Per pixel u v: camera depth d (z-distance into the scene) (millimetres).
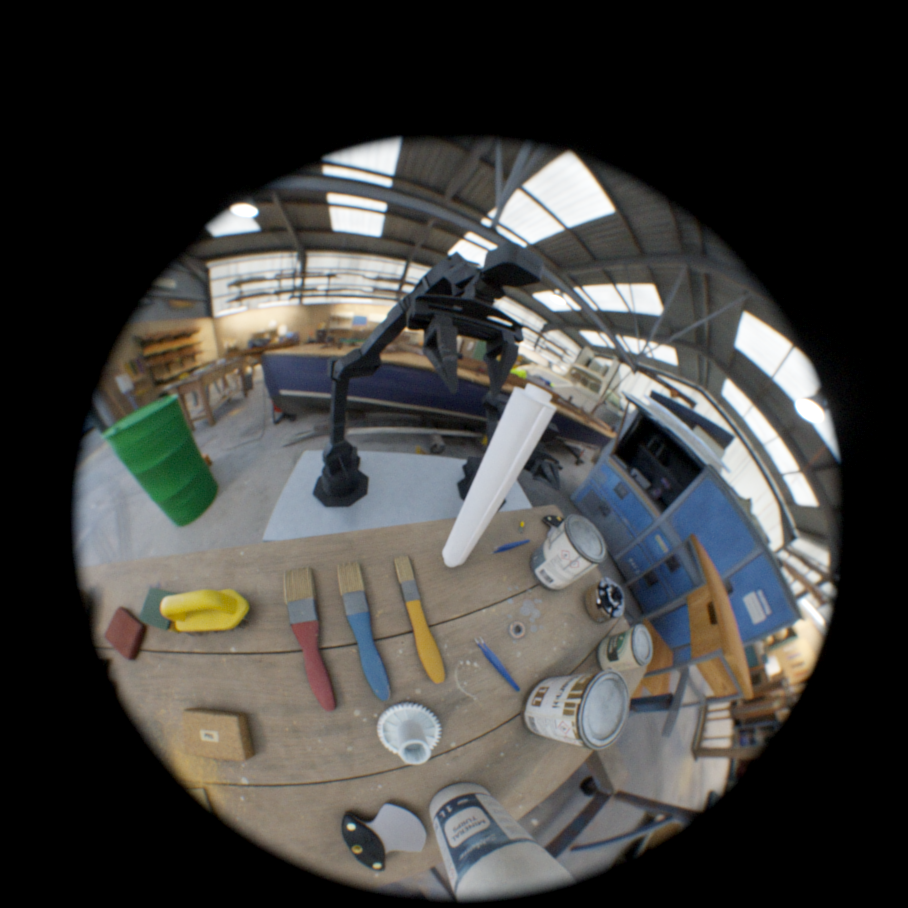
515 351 182
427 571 335
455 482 829
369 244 2071
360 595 259
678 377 4497
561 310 5205
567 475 2847
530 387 140
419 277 4156
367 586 284
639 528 1507
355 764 102
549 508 570
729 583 616
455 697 211
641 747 472
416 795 89
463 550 297
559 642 306
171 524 526
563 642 307
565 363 9787
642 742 503
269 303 2251
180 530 566
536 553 398
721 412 3058
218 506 855
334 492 576
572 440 2436
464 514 254
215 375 1012
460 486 807
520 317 6765
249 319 2332
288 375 1095
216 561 183
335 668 189
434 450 1989
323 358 982
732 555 608
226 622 127
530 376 5056
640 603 1460
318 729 119
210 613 117
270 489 1159
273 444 1469
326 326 4416
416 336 6403
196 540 627
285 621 198
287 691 136
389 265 3328
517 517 496
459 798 81
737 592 520
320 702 141
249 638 152
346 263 2637
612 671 162
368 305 4453
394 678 209
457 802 74
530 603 349
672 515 1167
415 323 148
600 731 106
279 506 498
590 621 351
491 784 114
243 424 1517
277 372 1059
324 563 281
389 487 703
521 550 429
